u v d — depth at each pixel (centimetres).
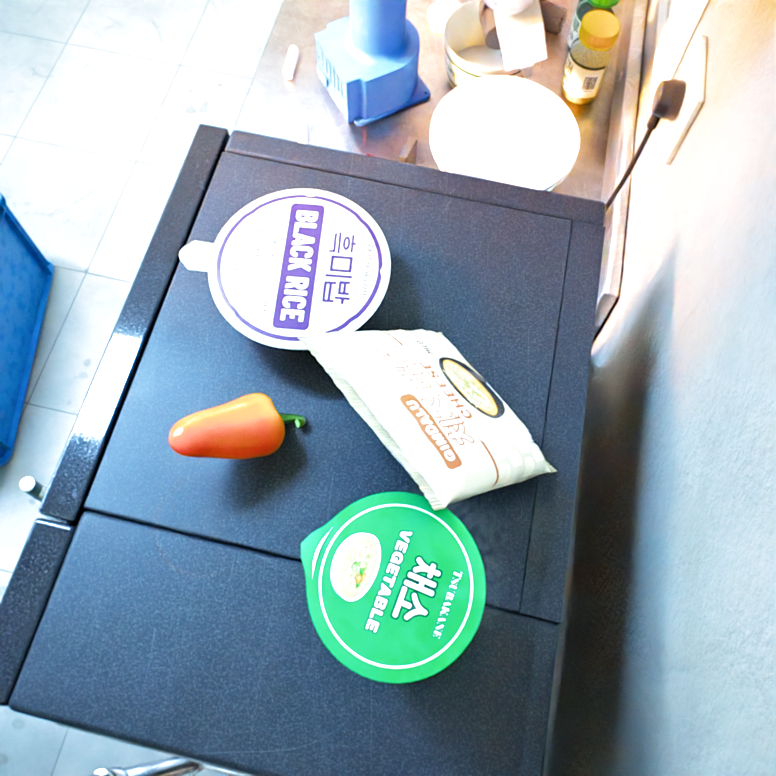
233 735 46.8
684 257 64.6
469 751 46.7
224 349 58.0
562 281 61.2
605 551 70.9
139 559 51.2
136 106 224.3
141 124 221.4
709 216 60.0
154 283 60.6
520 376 57.5
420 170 65.6
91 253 202.4
